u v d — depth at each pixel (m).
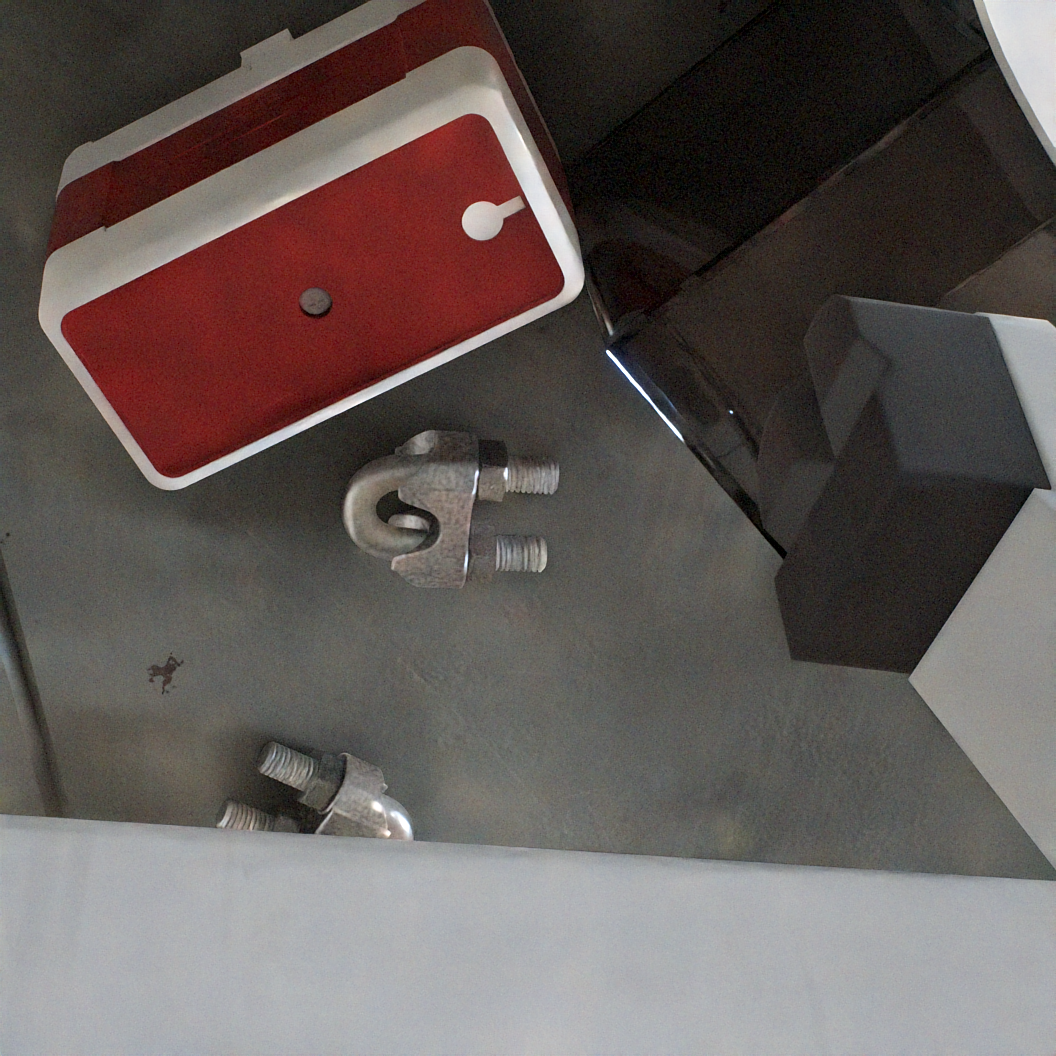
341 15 0.315
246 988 0.054
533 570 0.372
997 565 0.098
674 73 0.329
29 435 0.353
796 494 0.109
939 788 0.437
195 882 0.057
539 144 0.280
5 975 0.052
